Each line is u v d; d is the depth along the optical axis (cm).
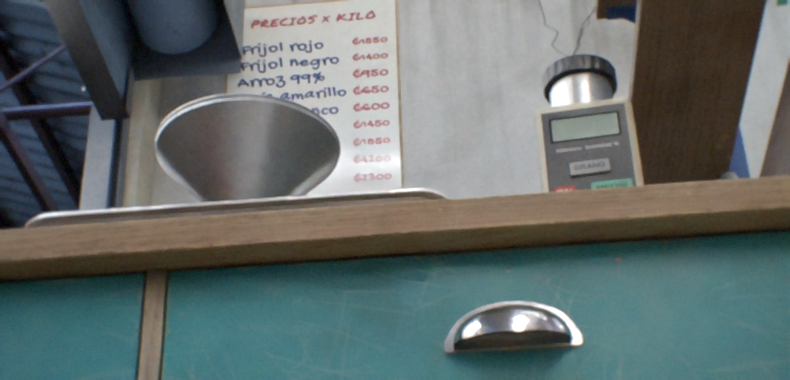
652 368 100.6
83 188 364.6
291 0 413.0
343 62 397.9
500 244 107.1
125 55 379.3
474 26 401.2
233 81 397.9
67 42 340.8
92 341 106.1
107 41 362.2
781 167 139.9
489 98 386.7
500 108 384.5
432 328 104.0
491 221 105.2
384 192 109.9
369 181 374.8
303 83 395.1
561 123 116.1
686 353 101.0
